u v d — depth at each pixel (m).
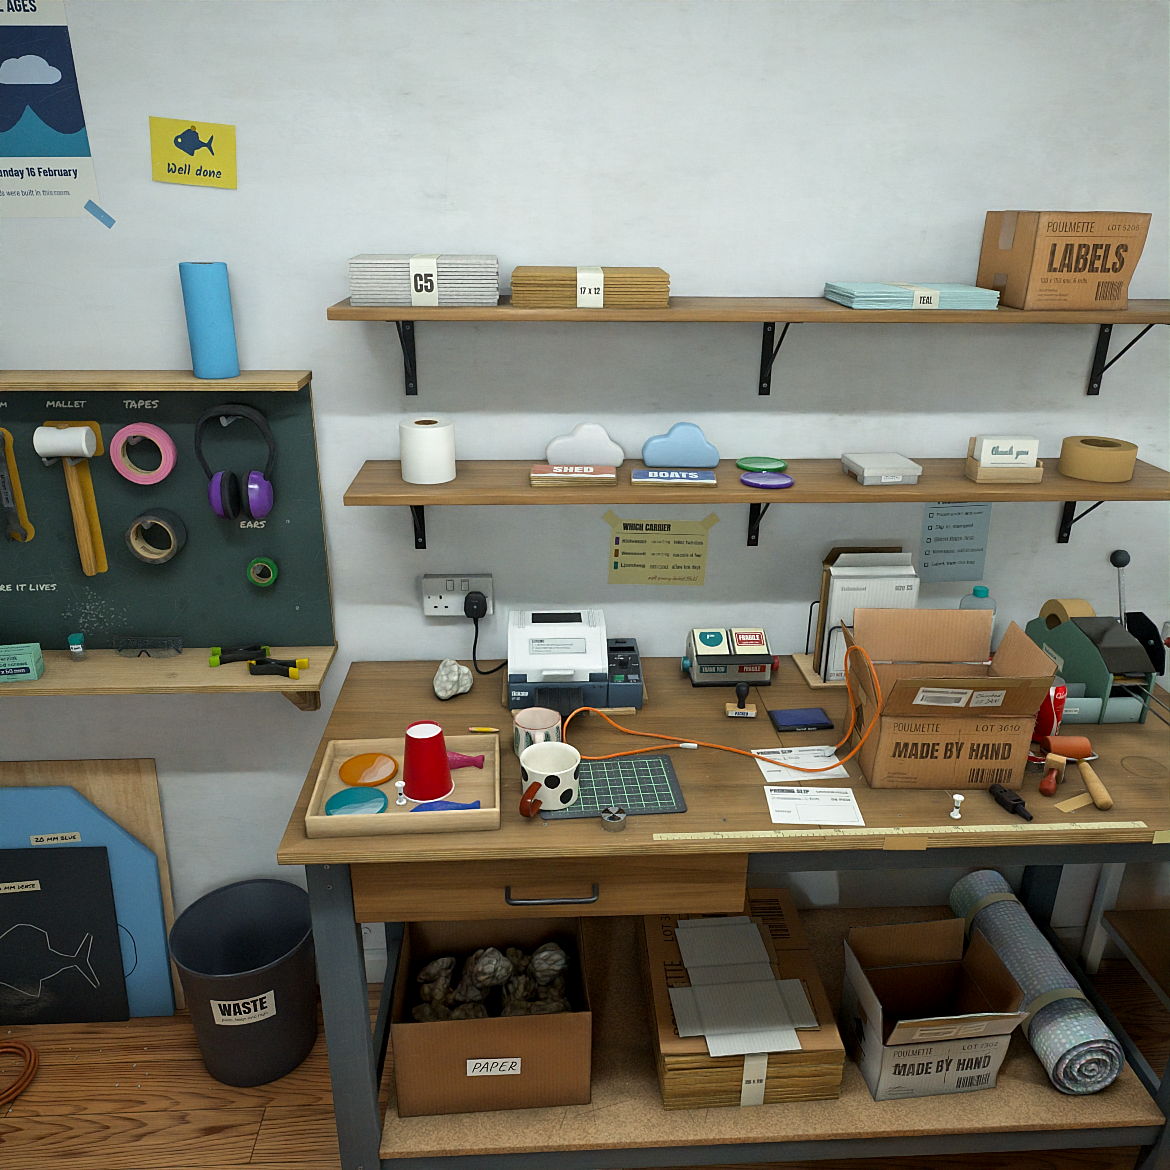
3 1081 2.134
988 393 1.958
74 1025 2.280
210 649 2.031
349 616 2.061
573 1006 2.087
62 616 1.993
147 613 2.001
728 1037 1.839
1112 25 1.721
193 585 1.984
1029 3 1.701
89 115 1.685
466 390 1.897
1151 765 1.722
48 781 2.156
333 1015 1.635
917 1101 1.880
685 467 1.904
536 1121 1.830
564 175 1.763
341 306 1.609
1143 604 2.156
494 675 2.021
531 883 1.540
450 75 1.693
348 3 1.644
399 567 2.026
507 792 1.622
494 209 1.778
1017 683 1.526
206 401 1.848
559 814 1.561
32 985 2.252
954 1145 1.852
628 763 1.704
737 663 1.929
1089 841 1.543
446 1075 1.805
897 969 2.021
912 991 2.048
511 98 1.711
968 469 1.852
